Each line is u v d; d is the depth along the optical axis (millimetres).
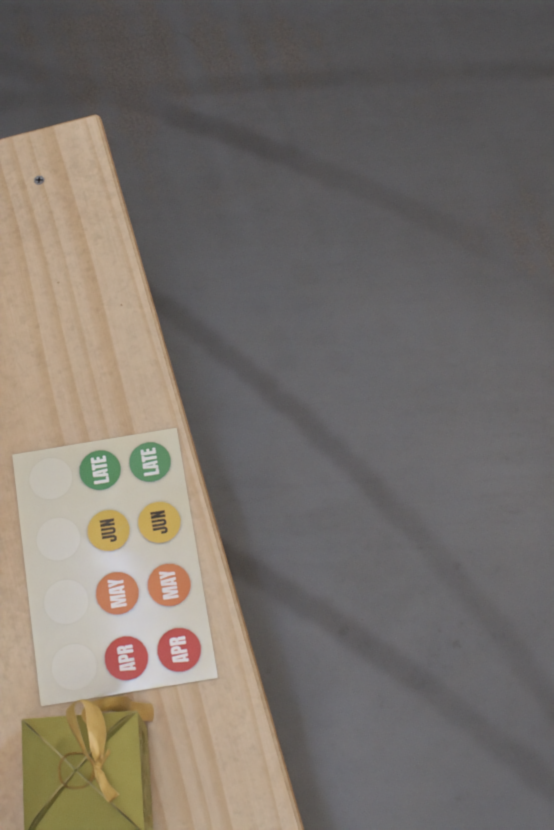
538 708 1599
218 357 1799
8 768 786
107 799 685
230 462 1743
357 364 1780
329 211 1868
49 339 887
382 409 1754
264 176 1896
